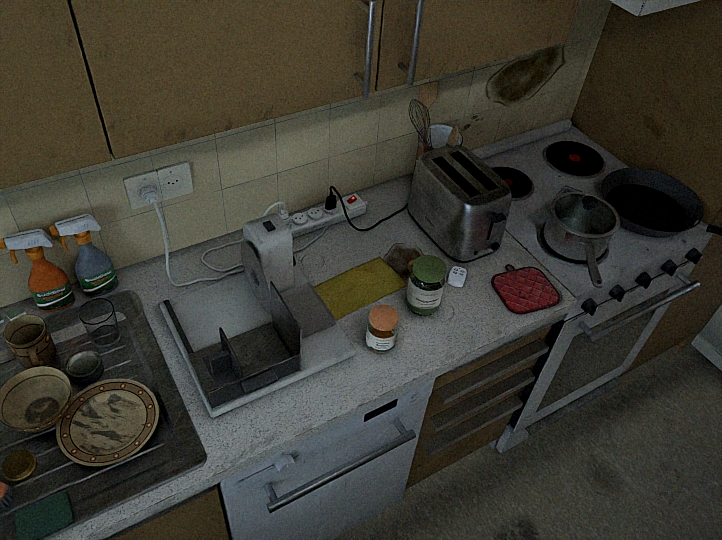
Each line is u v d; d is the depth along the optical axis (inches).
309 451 55.03
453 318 59.20
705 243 71.38
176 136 39.26
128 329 56.29
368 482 68.13
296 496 54.65
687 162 70.73
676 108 69.71
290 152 62.36
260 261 54.51
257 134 58.83
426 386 58.70
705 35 64.20
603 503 84.40
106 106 35.64
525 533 81.01
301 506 62.86
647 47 70.34
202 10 34.82
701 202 70.86
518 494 84.56
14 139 34.22
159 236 60.90
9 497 44.76
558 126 80.94
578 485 85.95
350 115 63.19
